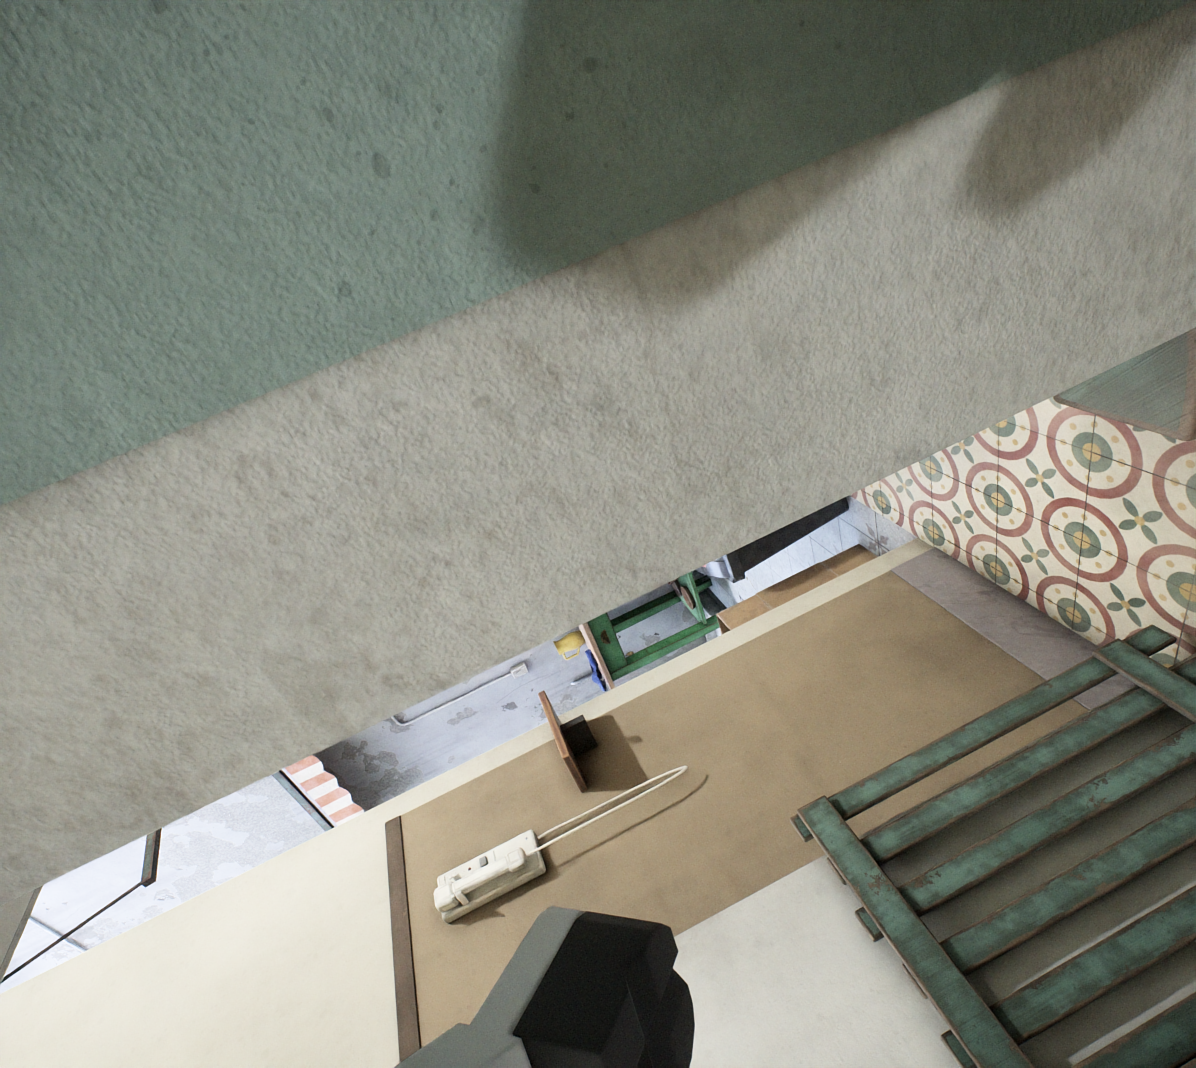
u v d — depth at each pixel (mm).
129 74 76
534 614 131
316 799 3879
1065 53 110
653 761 1502
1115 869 907
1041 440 1281
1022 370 141
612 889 1294
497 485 116
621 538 129
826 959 956
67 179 79
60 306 84
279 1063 1232
